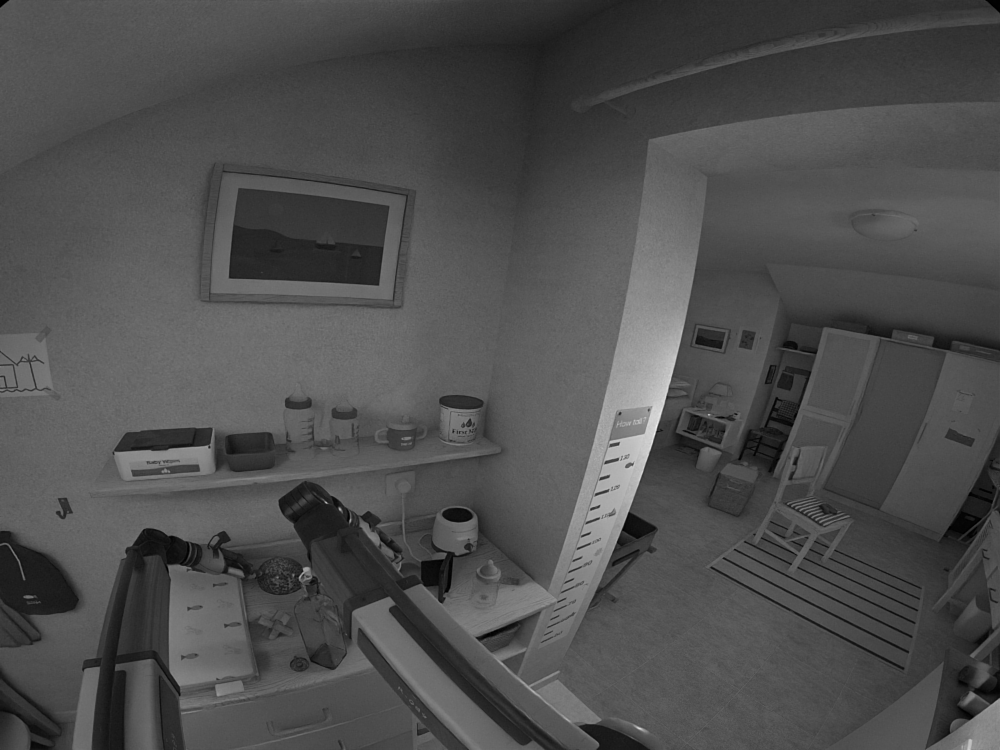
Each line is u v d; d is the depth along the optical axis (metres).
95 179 0.451
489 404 1.117
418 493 1.100
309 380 0.830
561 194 0.820
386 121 0.703
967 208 0.856
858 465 2.938
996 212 0.772
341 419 0.786
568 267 0.827
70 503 0.582
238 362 0.731
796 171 1.140
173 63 0.360
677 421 4.334
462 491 1.189
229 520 0.813
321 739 0.609
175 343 0.647
